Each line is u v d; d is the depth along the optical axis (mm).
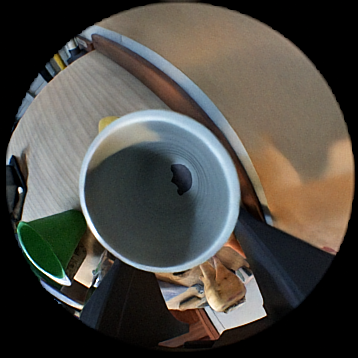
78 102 105
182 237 56
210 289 123
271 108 57
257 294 205
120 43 73
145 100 151
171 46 58
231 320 151
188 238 52
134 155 66
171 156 103
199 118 138
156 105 159
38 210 80
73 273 64
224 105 95
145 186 108
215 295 105
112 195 57
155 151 80
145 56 94
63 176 110
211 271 174
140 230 62
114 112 135
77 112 108
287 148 69
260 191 177
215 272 167
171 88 119
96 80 110
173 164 113
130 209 71
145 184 108
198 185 95
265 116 68
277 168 96
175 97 131
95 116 124
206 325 173
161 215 92
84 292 126
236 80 60
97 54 89
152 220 79
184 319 284
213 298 103
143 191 103
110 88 125
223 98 88
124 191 71
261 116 72
